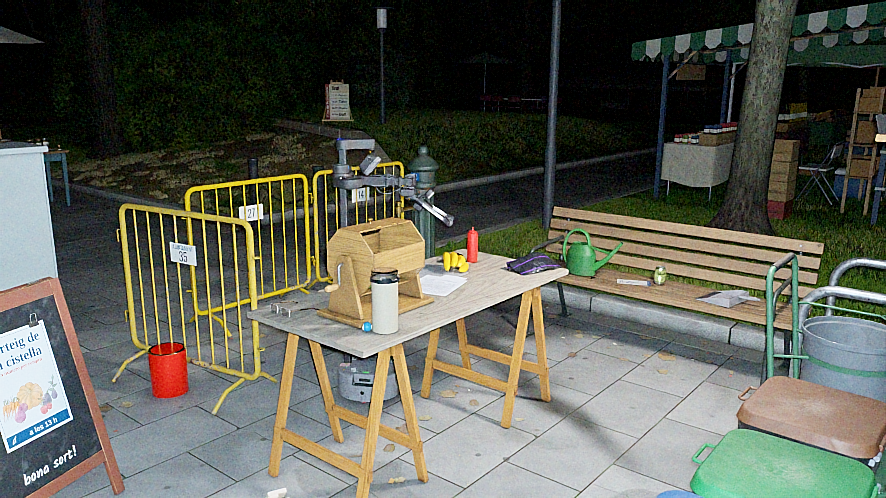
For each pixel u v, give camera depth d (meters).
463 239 7.270
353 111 17.479
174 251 3.930
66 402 2.836
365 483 2.801
